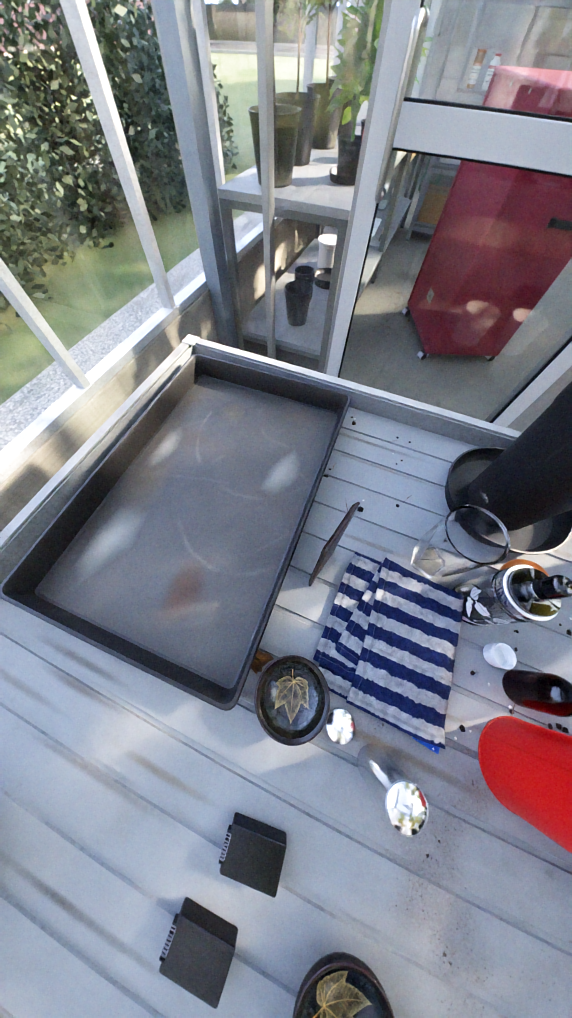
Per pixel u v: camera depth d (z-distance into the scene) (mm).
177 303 1271
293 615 407
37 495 440
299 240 2152
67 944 260
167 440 546
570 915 270
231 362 587
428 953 259
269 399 602
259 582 421
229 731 340
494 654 363
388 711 342
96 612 398
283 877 285
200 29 903
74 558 435
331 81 1383
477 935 264
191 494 490
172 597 410
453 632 374
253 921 269
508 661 368
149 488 495
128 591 413
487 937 264
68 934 262
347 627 386
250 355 606
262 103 825
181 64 809
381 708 344
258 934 264
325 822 306
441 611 389
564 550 454
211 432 557
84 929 264
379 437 561
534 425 359
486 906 276
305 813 307
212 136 1120
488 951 259
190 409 585
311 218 1078
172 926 252
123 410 527
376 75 708
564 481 333
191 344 621
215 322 1551
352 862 289
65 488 463
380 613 391
